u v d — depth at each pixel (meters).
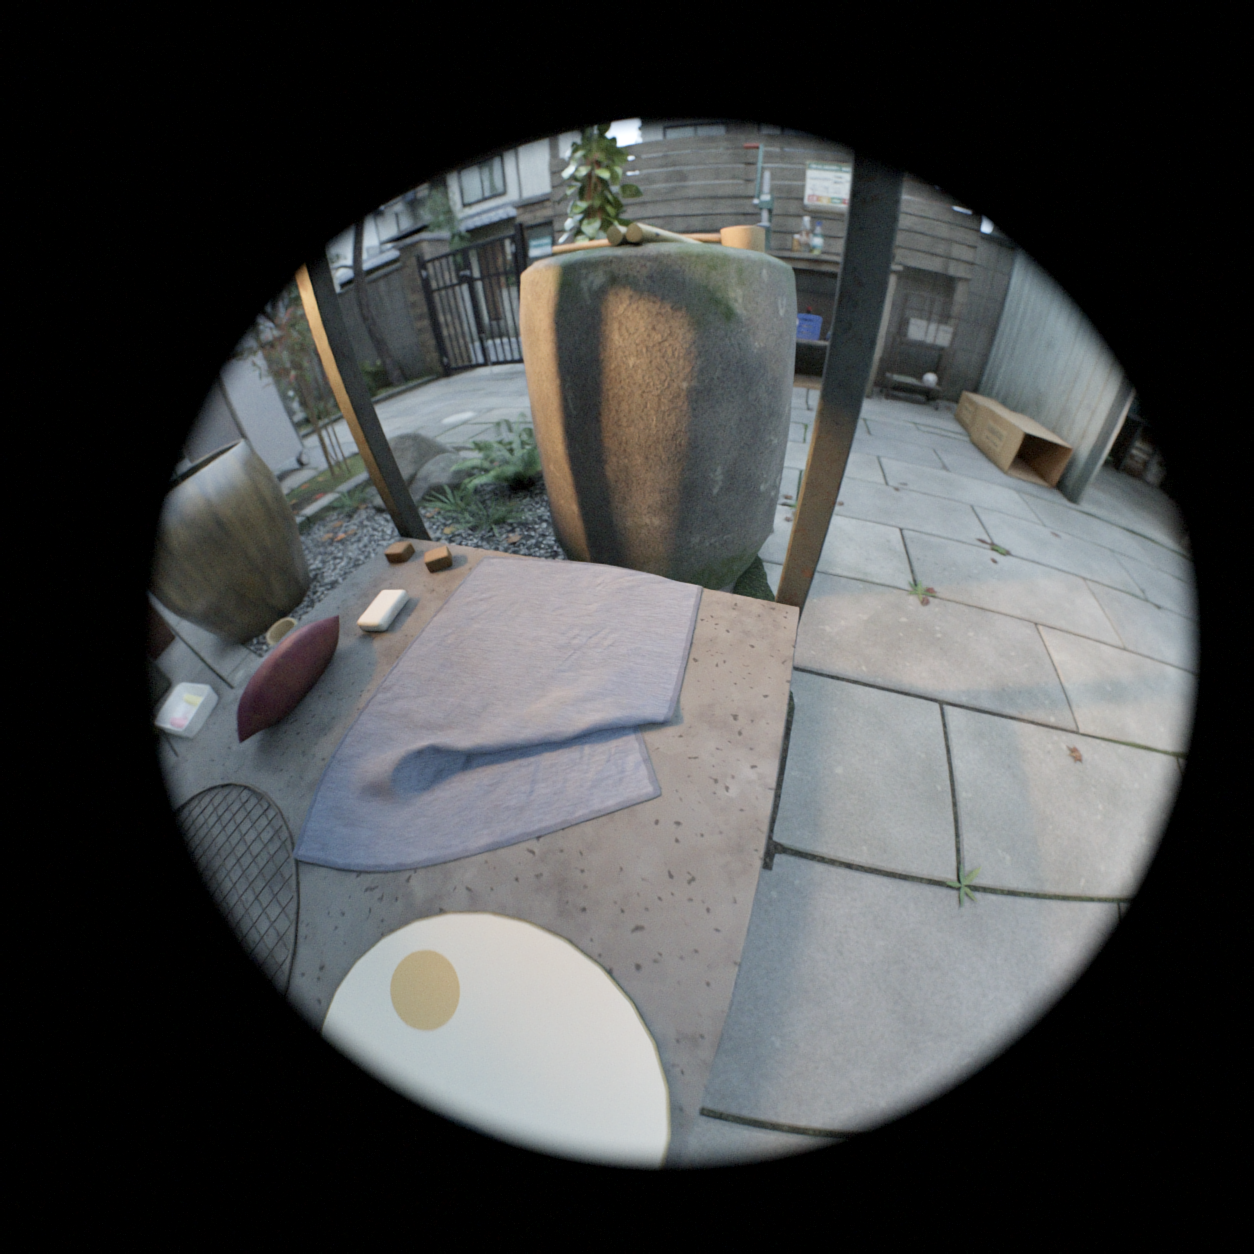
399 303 2.823
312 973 0.157
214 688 0.590
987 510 1.058
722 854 0.228
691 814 0.246
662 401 0.436
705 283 0.340
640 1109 0.129
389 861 0.215
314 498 1.179
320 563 0.907
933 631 0.680
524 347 0.481
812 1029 0.296
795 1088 0.255
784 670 0.330
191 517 0.456
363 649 0.354
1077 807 0.422
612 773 0.266
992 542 0.929
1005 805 0.443
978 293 1.731
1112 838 0.377
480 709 0.303
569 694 0.308
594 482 0.534
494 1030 0.153
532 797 0.253
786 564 0.360
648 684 0.319
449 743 0.262
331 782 0.251
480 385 2.623
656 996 0.173
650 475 0.514
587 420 0.467
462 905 0.202
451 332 3.007
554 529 0.713
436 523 1.003
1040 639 0.661
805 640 0.668
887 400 2.098
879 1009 0.301
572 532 0.659
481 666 0.335
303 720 0.291
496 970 0.176
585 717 0.285
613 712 0.286
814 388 2.175
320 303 0.269
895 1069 0.254
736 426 0.474
